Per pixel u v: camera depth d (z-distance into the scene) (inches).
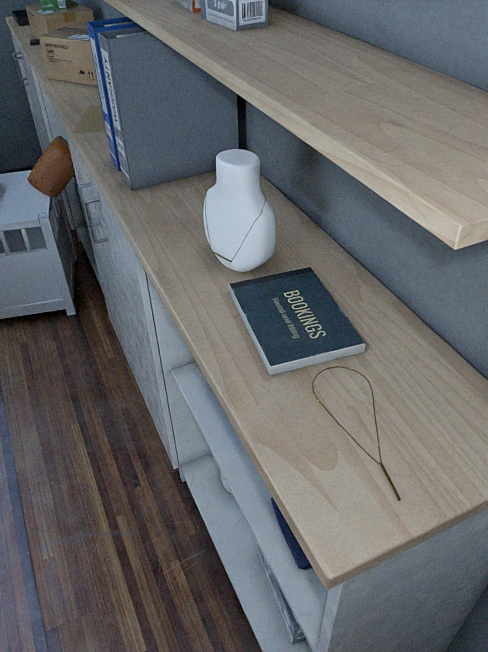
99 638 53.51
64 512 64.13
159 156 47.91
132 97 43.87
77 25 74.92
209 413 50.19
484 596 37.15
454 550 28.11
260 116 47.44
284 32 33.66
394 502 24.94
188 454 64.14
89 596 56.67
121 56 41.66
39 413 75.70
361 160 19.51
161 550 60.38
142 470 68.36
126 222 44.46
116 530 62.29
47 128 93.66
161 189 48.68
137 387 79.03
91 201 55.04
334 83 25.92
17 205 83.01
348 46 30.91
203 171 50.75
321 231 42.73
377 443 27.45
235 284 36.58
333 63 28.42
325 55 29.59
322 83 25.95
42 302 89.08
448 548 27.44
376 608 28.41
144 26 38.66
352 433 27.96
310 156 41.61
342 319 33.63
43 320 90.90
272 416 28.93
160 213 45.43
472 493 25.17
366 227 37.50
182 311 35.68
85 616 55.14
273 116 24.68
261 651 52.36
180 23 36.19
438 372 31.05
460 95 24.40
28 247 82.33
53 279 86.92
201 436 63.14
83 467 68.85
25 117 122.53
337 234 41.36
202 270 39.11
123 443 71.56
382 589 26.86
